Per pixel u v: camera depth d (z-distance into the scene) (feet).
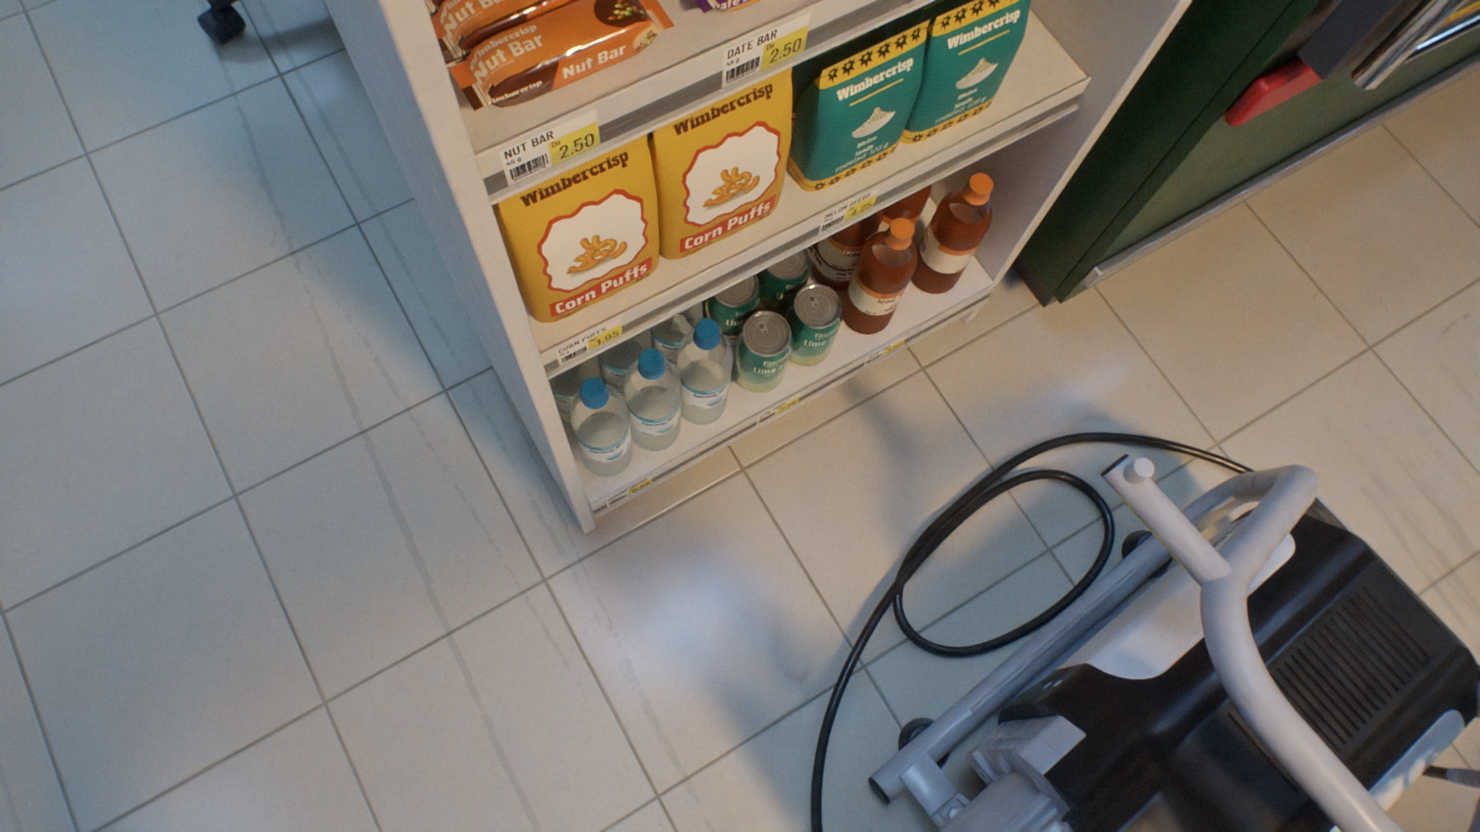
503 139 1.783
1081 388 4.462
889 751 3.875
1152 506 2.794
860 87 2.506
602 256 2.460
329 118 4.783
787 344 3.551
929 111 2.771
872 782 3.673
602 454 3.443
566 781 3.783
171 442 4.180
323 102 4.814
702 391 3.462
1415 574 4.227
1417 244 4.816
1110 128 3.440
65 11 4.933
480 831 3.708
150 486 4.110
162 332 4.354
